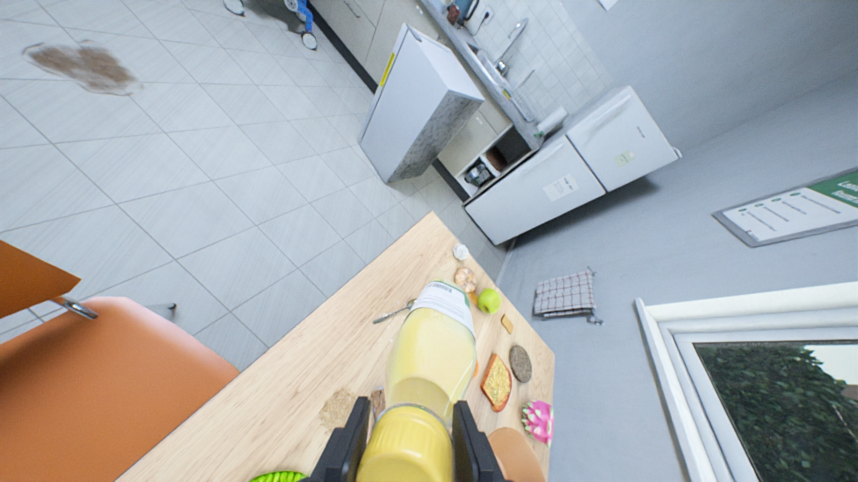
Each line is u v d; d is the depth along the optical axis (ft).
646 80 4.908
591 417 2.418
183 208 2.925
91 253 2.313
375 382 1.354
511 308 2.567
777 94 4.172
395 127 4.498
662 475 1.793
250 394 1.014
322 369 1.220
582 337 3.247
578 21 4.950
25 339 1.209
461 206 7.268
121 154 2.782
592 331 3.213
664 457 1.858
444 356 0.430
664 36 4.470
